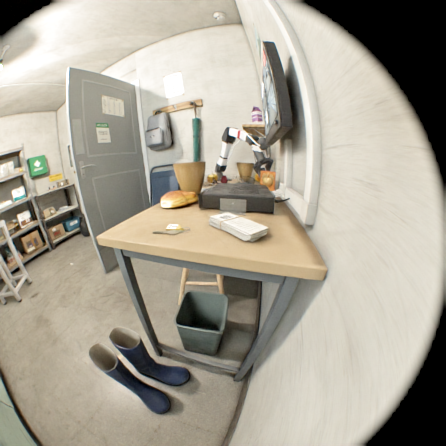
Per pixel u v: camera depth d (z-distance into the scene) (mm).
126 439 329
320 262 201
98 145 1144
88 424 361
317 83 112
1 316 879
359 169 96
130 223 458
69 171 2371
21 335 763
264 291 848
